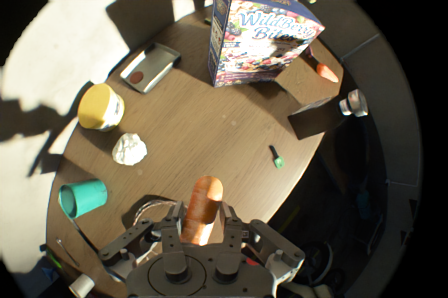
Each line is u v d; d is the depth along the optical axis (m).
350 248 1.167
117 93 0.258
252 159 0.268
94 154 0.261
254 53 0.155
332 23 0.245
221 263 0.058
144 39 0.247
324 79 0.264
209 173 0.267
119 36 0.182
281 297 0.813
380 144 0.504
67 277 0.273
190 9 0.239
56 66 0.105
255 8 0.070
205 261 0.069
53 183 0.260
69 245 0.267
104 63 0.214
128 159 0.223
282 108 0.265
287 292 0.814
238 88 0.262
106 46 0.179
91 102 0.199
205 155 0.266
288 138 0.268
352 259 1.007
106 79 0.259
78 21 0.069
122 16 0.138
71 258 0.264
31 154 0.145
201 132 0.264
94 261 0.270
